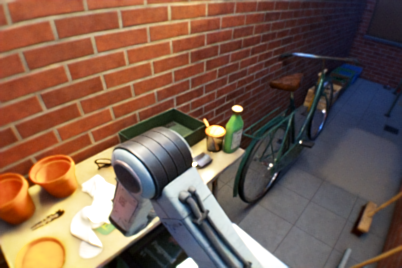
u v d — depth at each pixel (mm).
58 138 771
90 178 806
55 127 744
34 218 652
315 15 1955
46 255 554
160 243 1329
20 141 673
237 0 1105
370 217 1455
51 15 573
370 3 3303
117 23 730
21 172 718
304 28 1902
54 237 588
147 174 192
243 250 233
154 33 857
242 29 1256
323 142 2341
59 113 732
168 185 204
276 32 1564
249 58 1463
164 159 203
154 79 970
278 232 1487
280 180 1887
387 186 1821
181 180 213
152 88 985
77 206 702
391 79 3681
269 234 1476
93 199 718
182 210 205
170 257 1266
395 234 1300
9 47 534
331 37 2658
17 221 616
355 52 3878
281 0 1409
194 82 1174
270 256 608
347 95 3355
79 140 839
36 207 687
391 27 3312
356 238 1430
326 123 2657
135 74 886
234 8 1120
